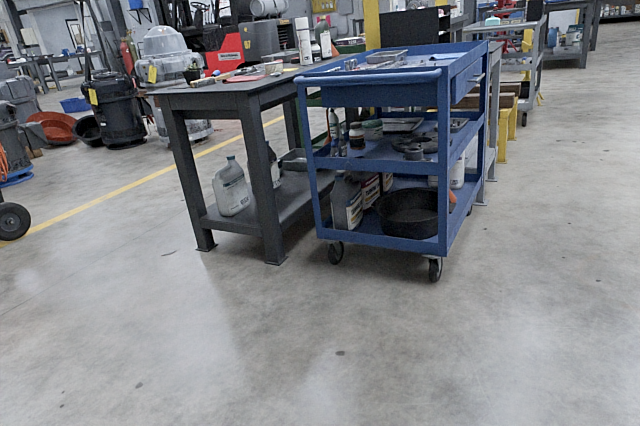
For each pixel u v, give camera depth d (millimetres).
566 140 3392
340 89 1814
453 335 1574
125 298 2049
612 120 3729
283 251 2193
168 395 1469
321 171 2771
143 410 1422
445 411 1288
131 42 12857
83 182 3847
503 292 1767
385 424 1271
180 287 2081
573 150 3171
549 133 3602
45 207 3356
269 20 6831
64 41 19423
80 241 2701
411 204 2172
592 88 4920
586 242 2035
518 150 3308
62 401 1500
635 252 1917
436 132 2050
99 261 2425
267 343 1649
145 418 1392
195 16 7888
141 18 15098
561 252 1983
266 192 2010
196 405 1416
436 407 1304
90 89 4491
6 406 1509
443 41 2522
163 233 2668
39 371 1653
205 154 4239
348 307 1793
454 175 2309
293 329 1706
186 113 2131
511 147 3390
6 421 1447
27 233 2918
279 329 1715
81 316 1955
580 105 4304
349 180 2045
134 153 4602
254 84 1886
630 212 2245
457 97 1641
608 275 1790
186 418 1373
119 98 4598
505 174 2904
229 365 1565
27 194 3713
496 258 1998
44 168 4456
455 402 1313
